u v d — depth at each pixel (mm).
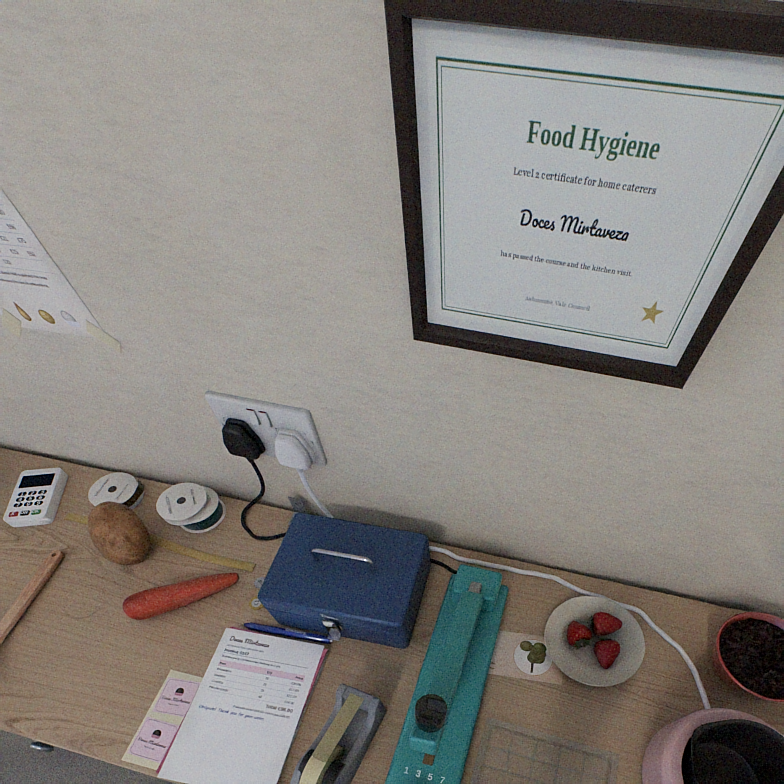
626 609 625
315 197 332
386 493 625
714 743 512
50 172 364
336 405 506
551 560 664
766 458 425
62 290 463
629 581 659
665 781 458
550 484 528
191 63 284
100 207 379
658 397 399
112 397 595
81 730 555
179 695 572
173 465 703
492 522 620
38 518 680
